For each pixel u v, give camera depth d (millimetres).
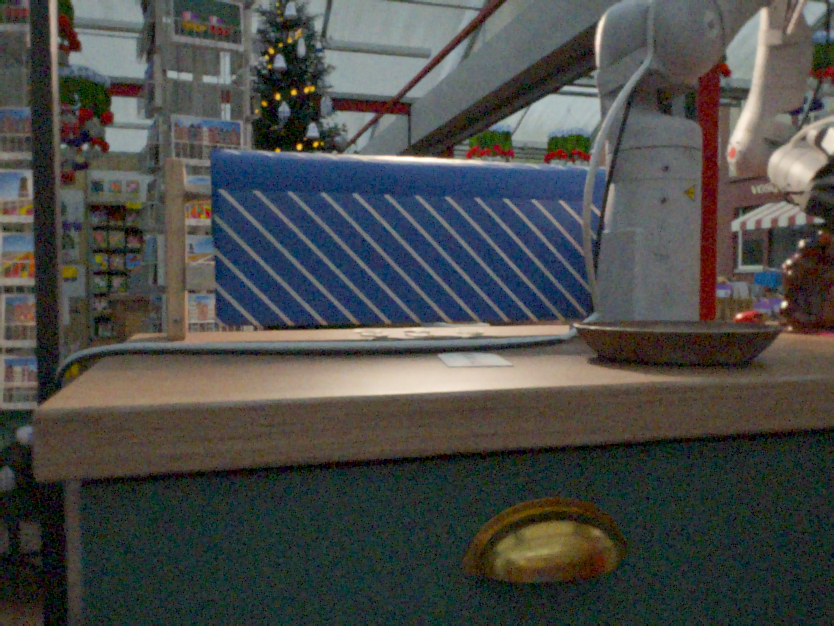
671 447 447
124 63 5301
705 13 689
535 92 4173
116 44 5131
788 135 1023
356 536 395
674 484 448
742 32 6266
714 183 2994
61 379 563
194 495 370
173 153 1523
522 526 408
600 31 740
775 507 470
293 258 753
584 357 563
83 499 356
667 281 707
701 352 490
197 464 356
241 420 361
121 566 362
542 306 831
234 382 424
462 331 841
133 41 5125
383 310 780
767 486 467
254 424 362
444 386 407
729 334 481
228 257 736
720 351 490
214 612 376
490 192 818
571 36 3408
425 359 550
